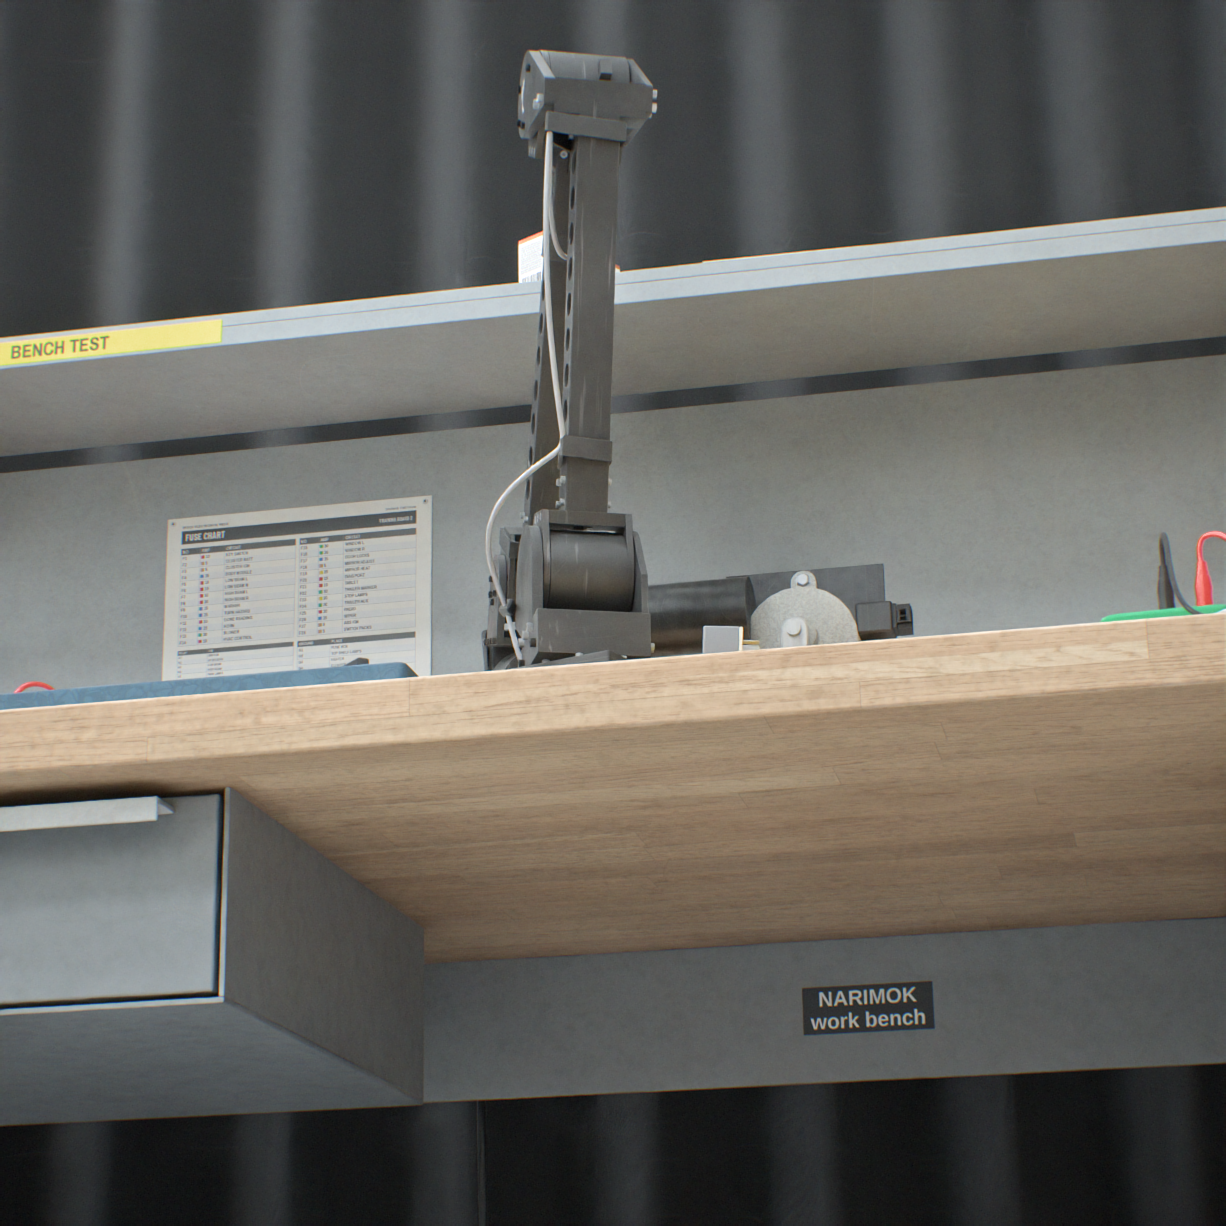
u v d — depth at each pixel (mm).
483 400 2574
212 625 2577
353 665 1928
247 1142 2626
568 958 2374
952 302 2386
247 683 1938
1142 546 2418
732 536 2500
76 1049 1936
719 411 2541
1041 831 1982
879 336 2451
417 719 1736
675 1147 2499
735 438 2530
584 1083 2337
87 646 2600
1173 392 2456
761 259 2320
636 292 2334
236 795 1834
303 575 2574
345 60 2941
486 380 2529
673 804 1890
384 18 2987
